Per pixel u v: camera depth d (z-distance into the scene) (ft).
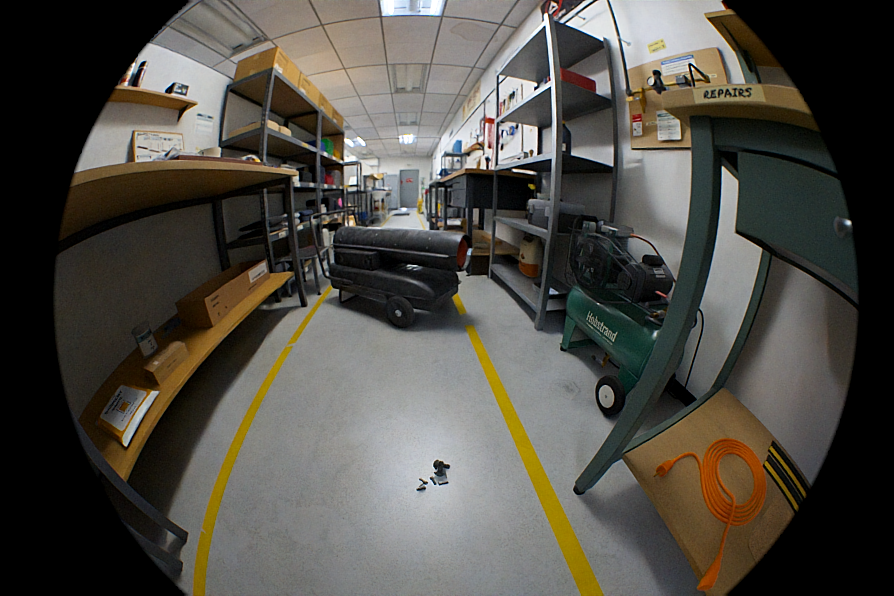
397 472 1.886
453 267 4.057
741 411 1.234
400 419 2.501
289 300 5.302
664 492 0.921
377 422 2.431
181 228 2.734
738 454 0.837
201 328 2.333
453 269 4.116
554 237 3.675
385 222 20.669
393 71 8.809
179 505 0.668
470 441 2.264
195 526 0.604
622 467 1.744
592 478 1.425
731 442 0.980
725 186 1.517
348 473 1.797
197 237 3.290
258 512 1.133
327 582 0.769
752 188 0.403
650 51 1.591
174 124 1.617
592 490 1.594
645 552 0.830
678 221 2.406
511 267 6.591
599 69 2.834
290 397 2.575
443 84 10.432
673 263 2.607
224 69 3.557
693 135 0.603
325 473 1.744
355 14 3.659
